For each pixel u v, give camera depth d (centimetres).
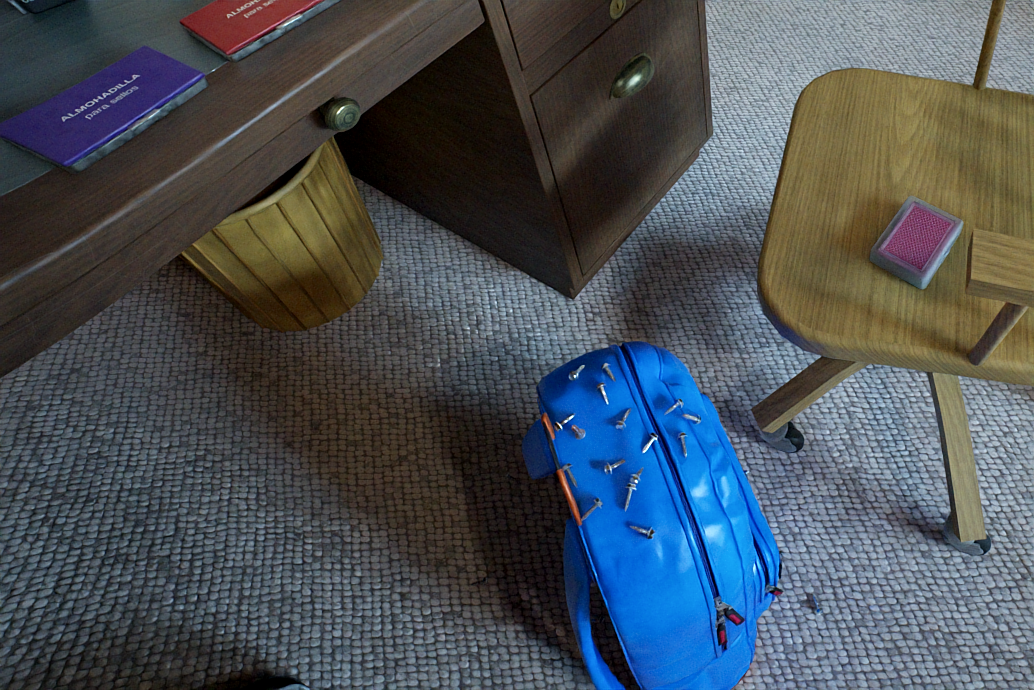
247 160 72.6
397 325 138.0
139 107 65.2
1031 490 119.9
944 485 120.3
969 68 182.4
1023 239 63.1
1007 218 94.8
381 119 129.3
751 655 99.5
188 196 64.3
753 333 136.8
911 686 103.4
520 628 107.6
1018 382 83.9
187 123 66.1
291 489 119.6
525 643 106.5
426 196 141.9
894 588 111.0
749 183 159.1
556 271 132.8
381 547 114.3
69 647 108.4
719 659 90.8
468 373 132.0
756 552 90.8
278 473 121.2
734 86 178.2
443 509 117.8
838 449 123.7
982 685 103.5
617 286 143.0
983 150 102.1
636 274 144.7
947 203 96.3
